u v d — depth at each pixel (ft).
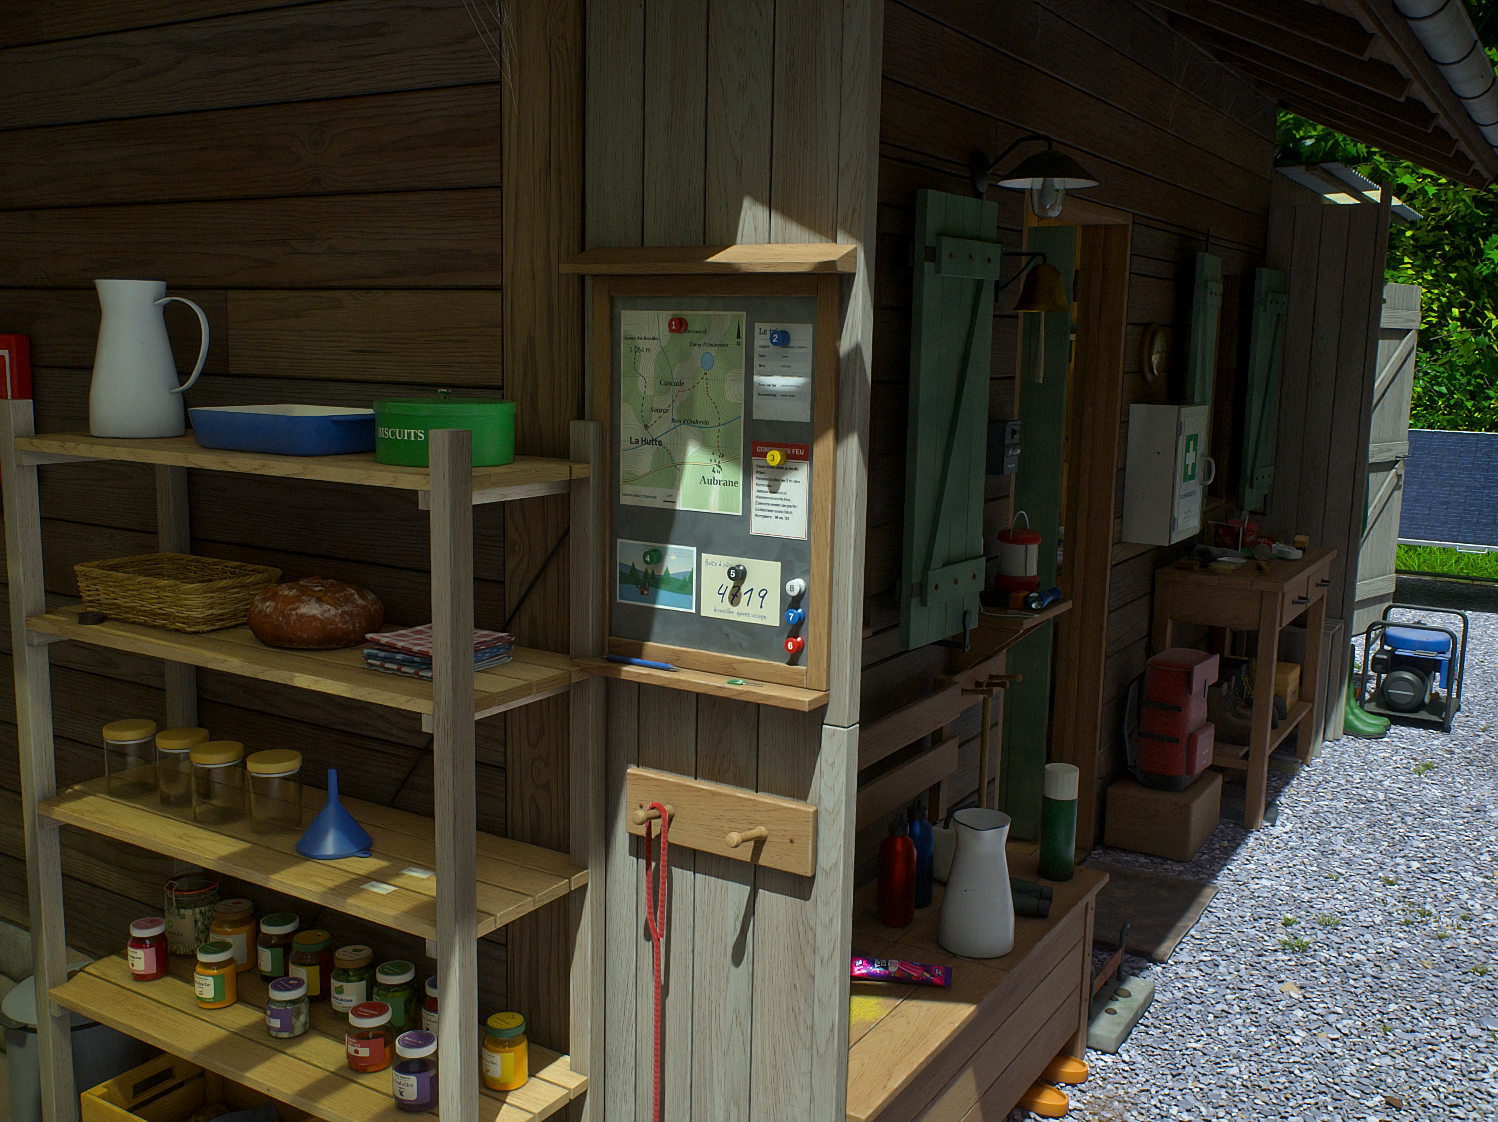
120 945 9.535
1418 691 20.177
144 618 7.552
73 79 8.628
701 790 6.762
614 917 7.243
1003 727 15.297
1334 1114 10.027
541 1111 6.946
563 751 7.247
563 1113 7.571
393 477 6.130
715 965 6.942
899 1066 7.621
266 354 8.036
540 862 7.161
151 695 9.004
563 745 7.242
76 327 8.923
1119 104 13.417
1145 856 15.067
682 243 6.512
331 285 7.704
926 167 10.082
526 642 7.285
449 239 7.216
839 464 6.201
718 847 6.752
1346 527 19.166
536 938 7.512
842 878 6.475
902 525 10.235
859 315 6.061
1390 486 26.573
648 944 7.148
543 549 7.146
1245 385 19.103
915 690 10.740
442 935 6.322
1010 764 15.305
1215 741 16.313
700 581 6.651
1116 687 15.324
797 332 6.209
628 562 6.855
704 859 6.895
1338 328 18.903
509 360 7.106
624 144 6.610
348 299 7.642
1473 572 33.987
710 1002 6.987
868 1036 7.941
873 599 9.952
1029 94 11.468
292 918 8.270
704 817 6.773
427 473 6.119
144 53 8.257
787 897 6.667
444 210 7.209
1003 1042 9.132
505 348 7.109
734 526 6.512
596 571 6.868
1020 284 11.736
